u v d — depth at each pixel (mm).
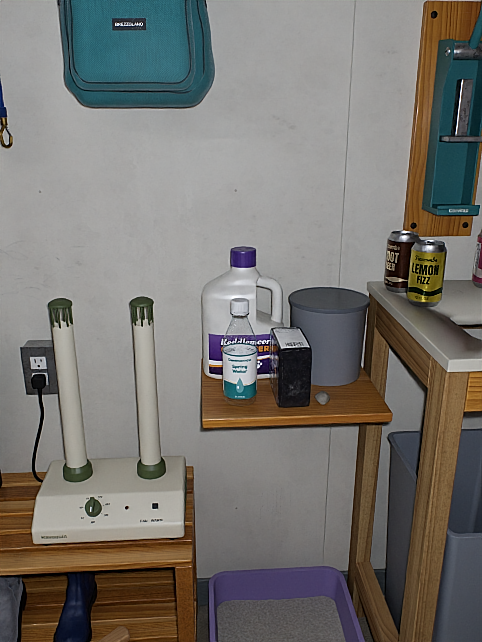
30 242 1257
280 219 1280
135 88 984
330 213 1283
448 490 988
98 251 1274
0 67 1142
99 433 1419
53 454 1428
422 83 1190
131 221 1258
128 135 1200
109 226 1258
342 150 1241
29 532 1227
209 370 1254
